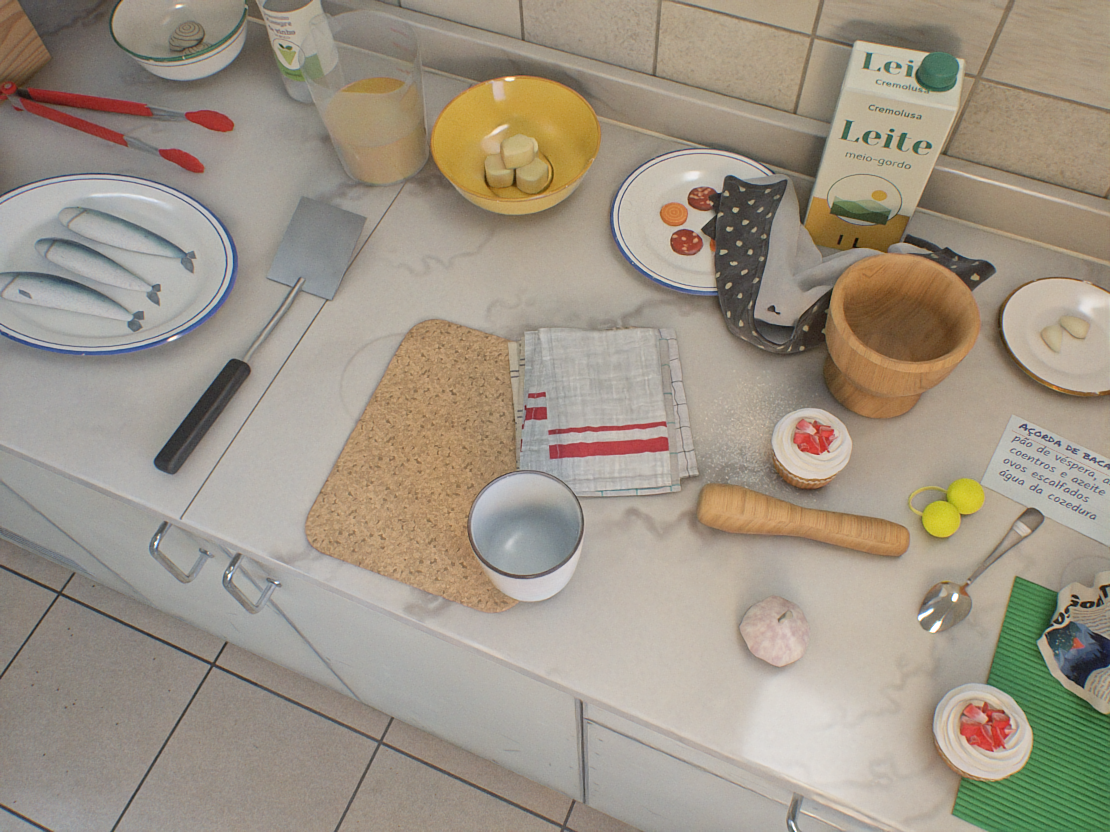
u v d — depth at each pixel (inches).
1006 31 31.68
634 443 32.49
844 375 32.38
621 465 32.33
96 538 48.79
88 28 45.15
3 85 41.65
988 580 30.64
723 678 29.35
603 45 38.99
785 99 37.54
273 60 43.69
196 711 64.33
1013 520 31.62
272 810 61.12
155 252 37.49
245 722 63.88
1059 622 28.84
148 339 35.01
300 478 33.14
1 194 40.09
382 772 62.06
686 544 31.53
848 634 29.91
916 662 29.42
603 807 54.67
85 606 68.24
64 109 42.50
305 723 63.74
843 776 27.86
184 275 37.34
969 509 31.03
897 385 30.62
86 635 67.16
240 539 32.07
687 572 31.06
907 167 32.91
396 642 39.04
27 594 68.78
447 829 60.27
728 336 35.53
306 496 32.79
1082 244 36.43
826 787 27.72
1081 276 36.42
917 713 28.67
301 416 34.36
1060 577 30.62
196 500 32.83
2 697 65.18
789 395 34.21
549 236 38.13
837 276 35.27
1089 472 32.36
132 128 41.79
